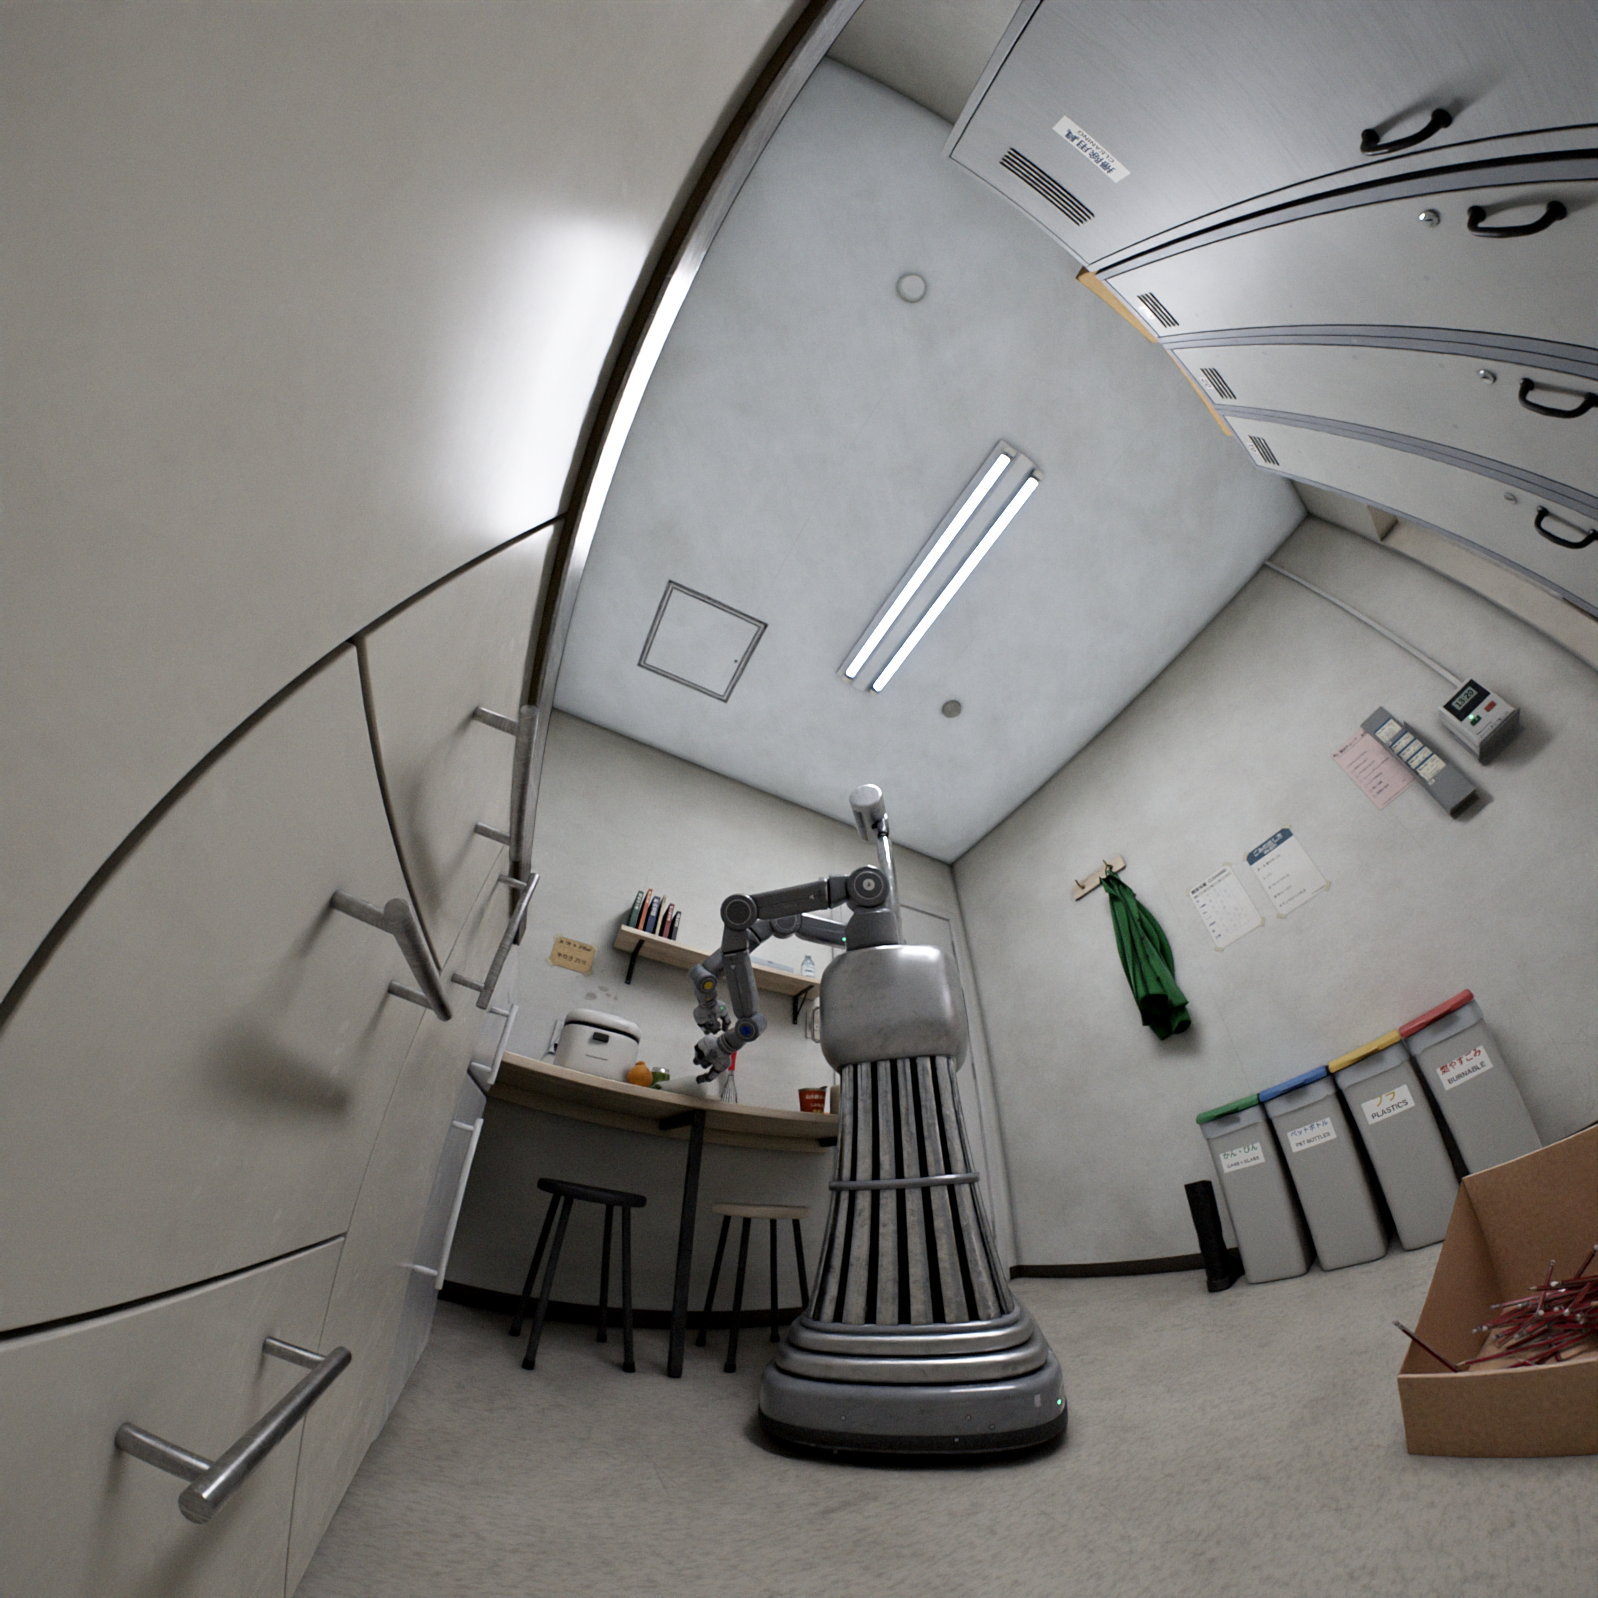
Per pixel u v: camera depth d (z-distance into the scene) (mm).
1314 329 323
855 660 2078
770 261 1009
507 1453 253
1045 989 2113
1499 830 596
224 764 79
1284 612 1454
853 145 707
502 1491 182
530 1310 790
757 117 100
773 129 116
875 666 2105
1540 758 493
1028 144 336
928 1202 706
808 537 1745
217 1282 59
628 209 107
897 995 993
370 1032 212
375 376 72
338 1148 173
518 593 248
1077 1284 1139
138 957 54
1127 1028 1634
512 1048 1284
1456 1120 411
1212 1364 377
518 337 114
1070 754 2491
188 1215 56
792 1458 356
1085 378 1204
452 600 177
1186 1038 1386
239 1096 93
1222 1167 885
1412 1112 515
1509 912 526
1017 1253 1503
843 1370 464
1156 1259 1034
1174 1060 1390
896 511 1655
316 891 139
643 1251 1054
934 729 2411
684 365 1263
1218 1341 444
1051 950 2179
